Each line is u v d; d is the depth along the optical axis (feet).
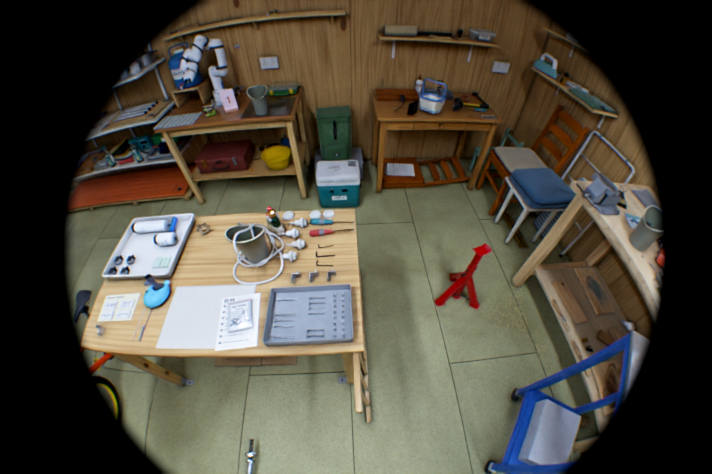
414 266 6.511
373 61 6.907
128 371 4.717
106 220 7.514
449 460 4.003
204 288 3.292
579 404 4.432
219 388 4.672
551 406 3.576
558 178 6.005
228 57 6.450
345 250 3.712
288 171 7.448
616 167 5.002
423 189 8.423
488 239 7.103
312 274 3.394
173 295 3.214
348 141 7.883
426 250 6.836
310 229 3.962
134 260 3.532
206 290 3.274
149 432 4.034
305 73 7.028
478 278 6.302
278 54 6.561
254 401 4.563
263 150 8.162
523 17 5.908
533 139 7.811
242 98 6.791
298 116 7.780
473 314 5.708
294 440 4.189
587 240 6.054
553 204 5.658
